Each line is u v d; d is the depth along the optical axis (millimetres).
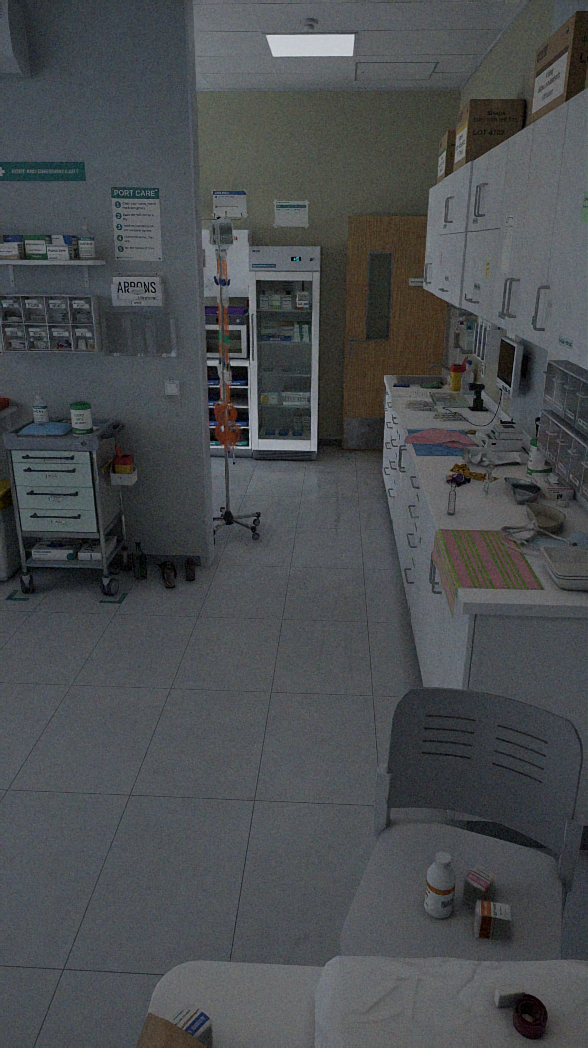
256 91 6165
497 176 3040
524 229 2574
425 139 6225
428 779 1827
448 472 3271
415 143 6240
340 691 3228
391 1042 983
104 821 2491
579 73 2223
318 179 6381
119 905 2175
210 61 5276
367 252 6415
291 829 2462
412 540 3640
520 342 3911
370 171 6336
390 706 3125
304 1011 1105
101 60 3545
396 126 6202
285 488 5930
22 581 4067
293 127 6246
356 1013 1017
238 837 2428
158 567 4460
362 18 4255
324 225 6512
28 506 3903
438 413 4344
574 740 1652
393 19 4277
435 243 4952
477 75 5358
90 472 3815
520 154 2658
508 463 3413
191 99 3591
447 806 1838
